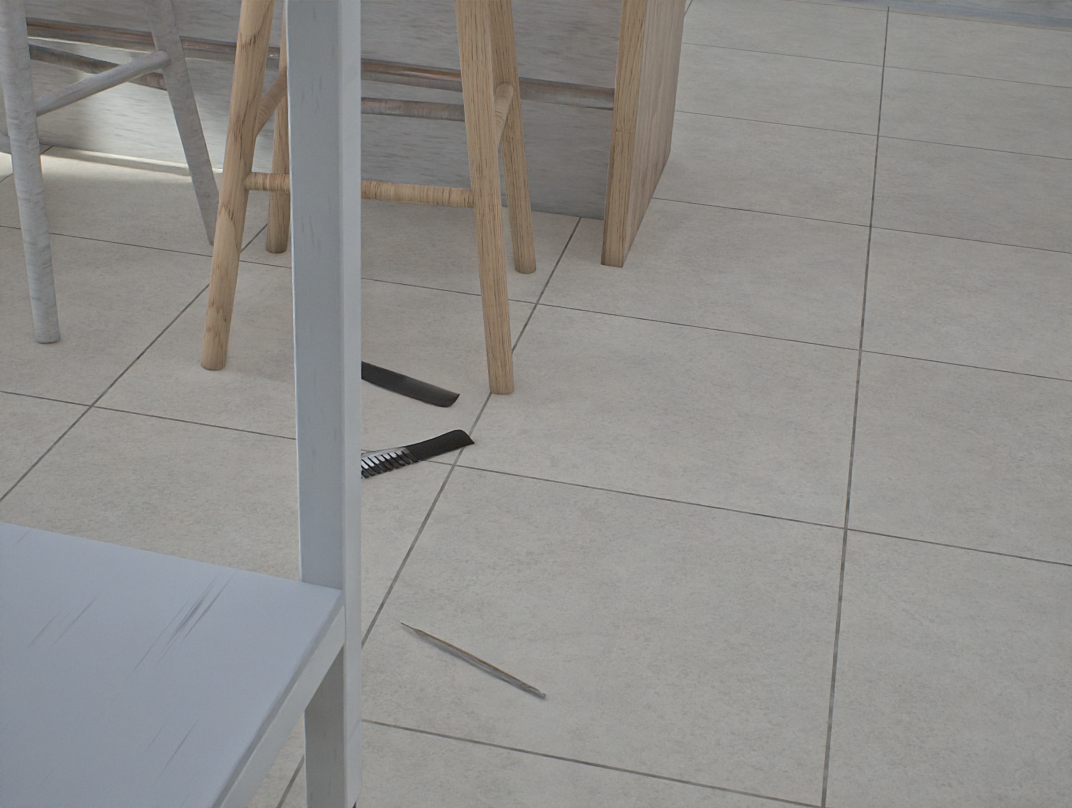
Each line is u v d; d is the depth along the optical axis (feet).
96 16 7.223
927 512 5.173
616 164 6.505
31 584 3.338
